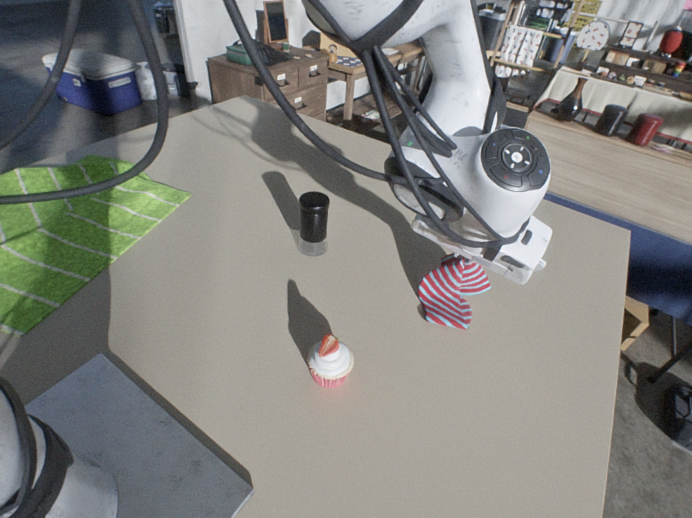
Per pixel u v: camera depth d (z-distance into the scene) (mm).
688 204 1228
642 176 1264
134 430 470
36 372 527
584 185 1384
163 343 582
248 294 675
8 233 737
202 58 2246
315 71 2347
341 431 503
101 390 505
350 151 1148
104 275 679
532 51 3374
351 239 820
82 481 365
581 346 647
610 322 696
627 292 1452
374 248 803
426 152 318
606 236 915
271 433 493
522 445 508
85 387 506
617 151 1270
